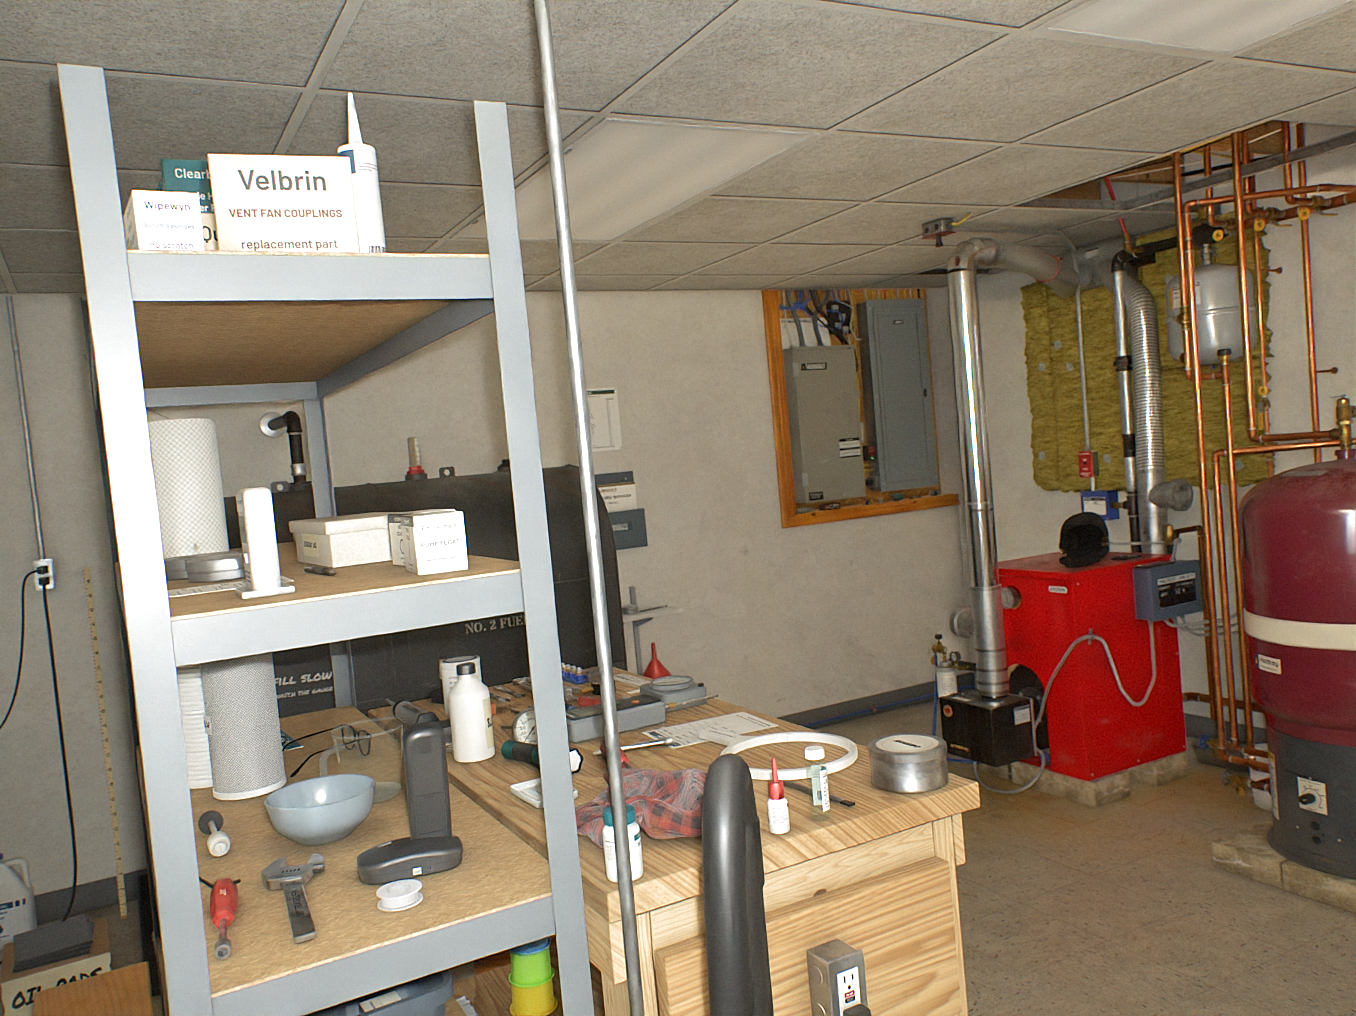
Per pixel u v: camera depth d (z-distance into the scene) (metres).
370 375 4.243
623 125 2.403
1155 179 4.289
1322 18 2.166
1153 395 4.247
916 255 4.550
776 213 3.472
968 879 3.357
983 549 3.944
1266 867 3.146
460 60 1.955
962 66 2.238
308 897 1.297
